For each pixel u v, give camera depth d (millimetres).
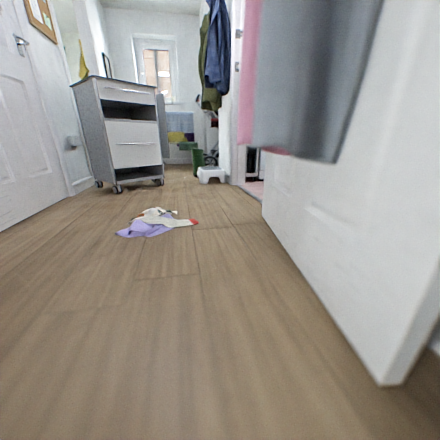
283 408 326
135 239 888
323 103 426
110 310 518
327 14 375
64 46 3537
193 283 613
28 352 417
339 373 374
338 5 369
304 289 584
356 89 374
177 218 1122
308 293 569
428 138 262
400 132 300
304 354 408
